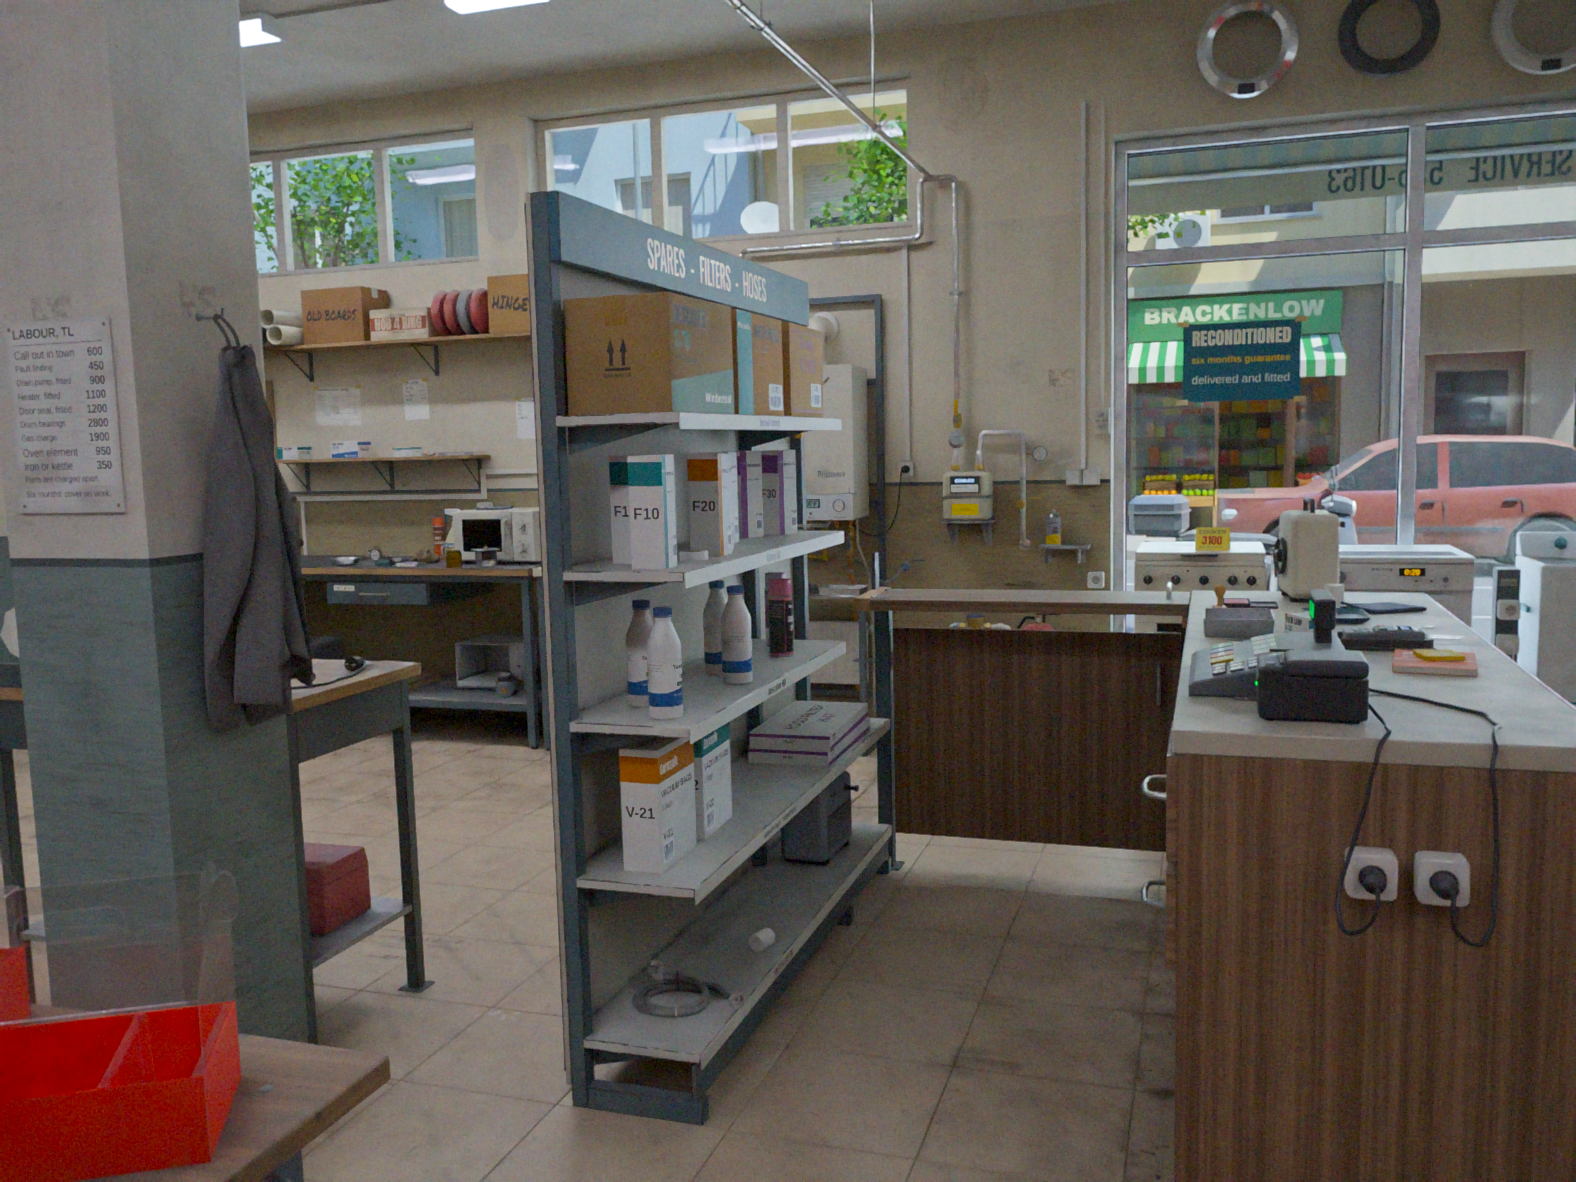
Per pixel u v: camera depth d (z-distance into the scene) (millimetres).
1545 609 4773
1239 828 2098
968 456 6049
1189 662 2736
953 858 4452
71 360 2547
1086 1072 2929
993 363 5963
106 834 2667
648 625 2849
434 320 6571
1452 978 2023
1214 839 2113
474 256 6874
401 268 6885
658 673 2708
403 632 7144
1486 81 5217
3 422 2627
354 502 7148
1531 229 5367
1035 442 5944
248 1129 1104
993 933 3767
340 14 5515
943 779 4283
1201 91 5554
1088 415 5856
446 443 6921
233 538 2596
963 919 3883
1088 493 5896
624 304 2626
